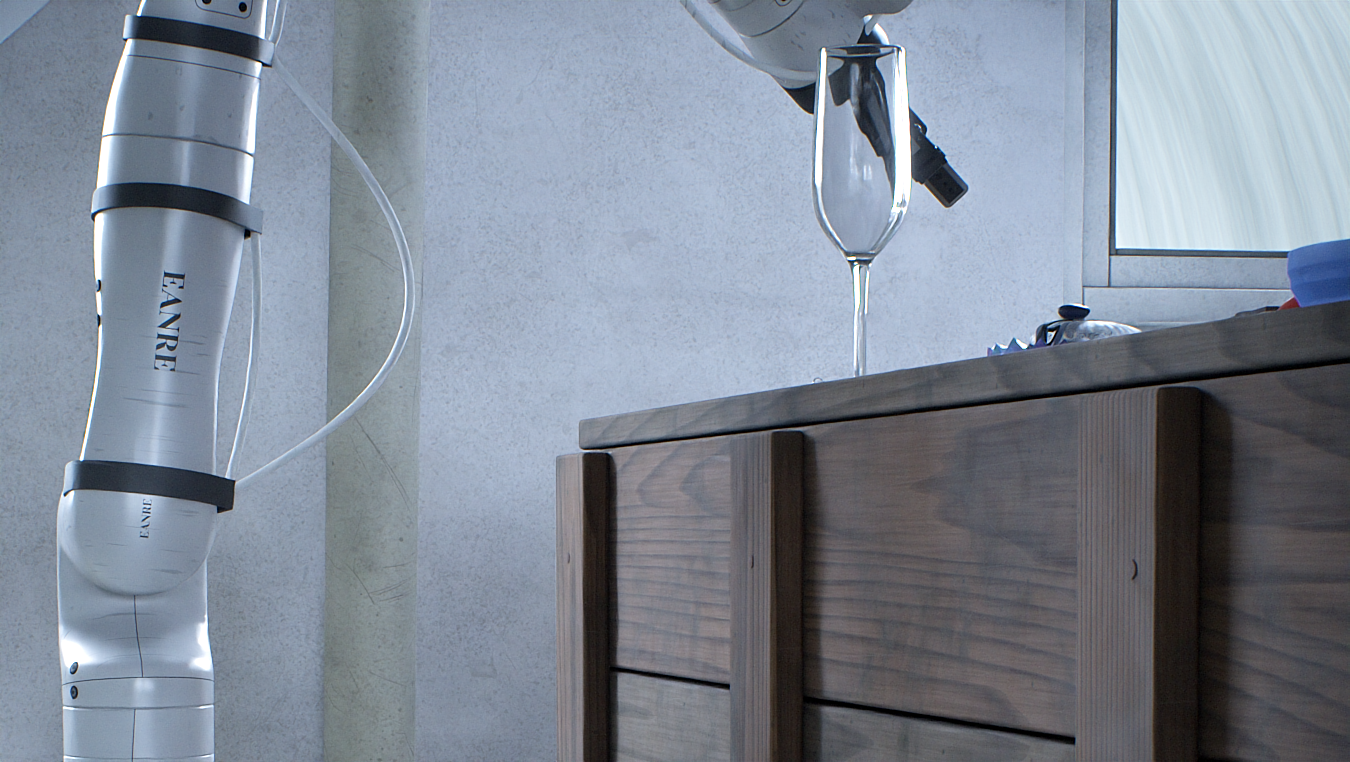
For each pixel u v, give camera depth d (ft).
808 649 5.564
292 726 10.620
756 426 5.861
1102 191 11.278
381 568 10.019
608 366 10.763
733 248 10.825
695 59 10.757
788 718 5.585
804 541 5.575
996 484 4.677
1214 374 3.978
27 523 10.401
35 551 10.412
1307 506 3.714
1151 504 3.994
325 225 10.538
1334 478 3.647
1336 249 4.227
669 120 10.752
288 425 10.554
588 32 10.677
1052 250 11.058
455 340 10.651
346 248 9.857
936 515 4.926
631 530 6.733
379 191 6.702
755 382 10.870
